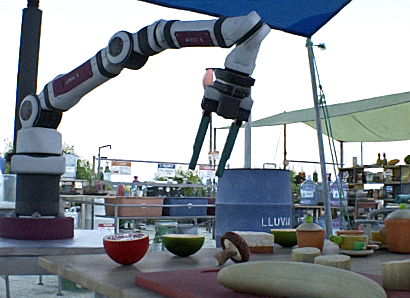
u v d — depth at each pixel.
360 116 9.320
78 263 0.780
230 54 0.831
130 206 4.289
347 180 10.398
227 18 0.850
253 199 3.055
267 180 3.081
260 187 3.066
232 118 0.830
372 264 0.806
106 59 1.004
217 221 3.206
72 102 1.096
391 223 0.947
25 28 1.240
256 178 3.074
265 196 3.062
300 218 9.926
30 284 4.267
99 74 1.023
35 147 1.104
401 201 4.044
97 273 0.690
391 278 0.522
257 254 0.951
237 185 3.097
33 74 1.239
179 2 2.690
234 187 3.106
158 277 0.602
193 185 5.181
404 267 0.517
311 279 0.449
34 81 1.242
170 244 0.887
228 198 3.122
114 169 4.775
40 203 1.099
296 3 2.997
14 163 1.079
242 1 2.821
